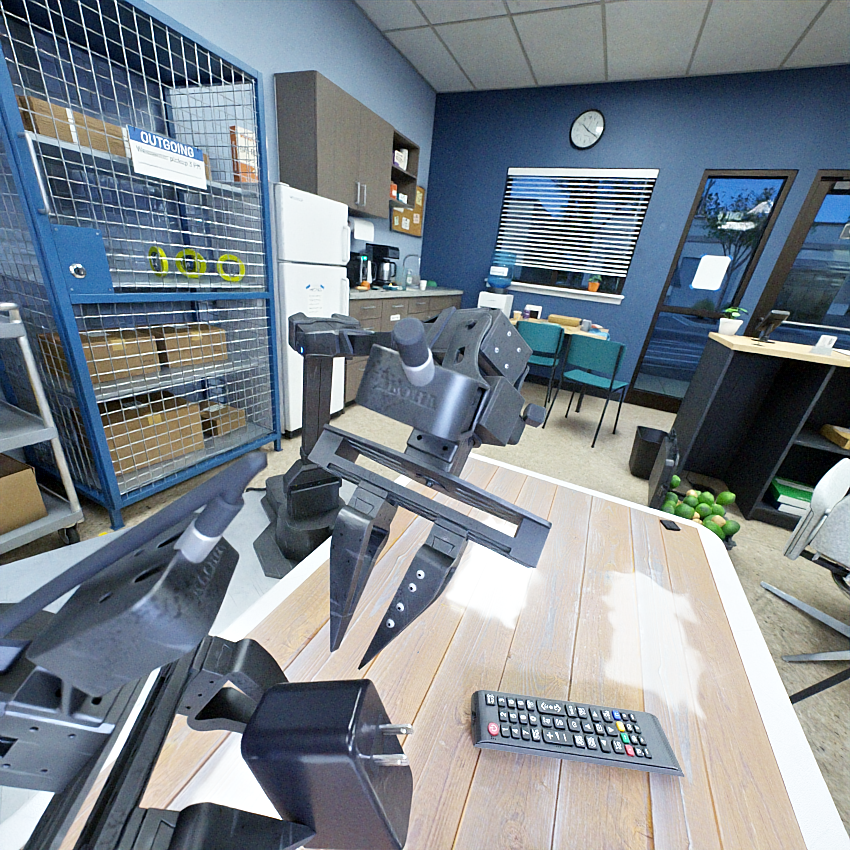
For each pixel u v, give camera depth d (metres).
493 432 0.222
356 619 0.463
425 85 3.751
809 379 1.971
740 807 0.338
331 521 0.682
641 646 0.475
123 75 1.681
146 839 0.141
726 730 0.395
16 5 1.320
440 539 0.208
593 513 0.736
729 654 0.479
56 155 1.328
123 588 0.123
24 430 1.265
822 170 2.996
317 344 0.449
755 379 2.376
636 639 0.483
